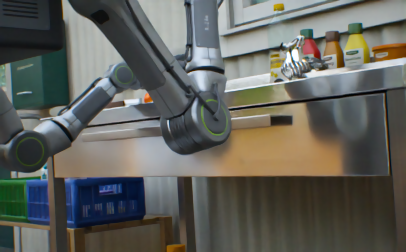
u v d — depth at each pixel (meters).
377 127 1.262
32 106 3.459
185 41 2.702
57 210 2.264
